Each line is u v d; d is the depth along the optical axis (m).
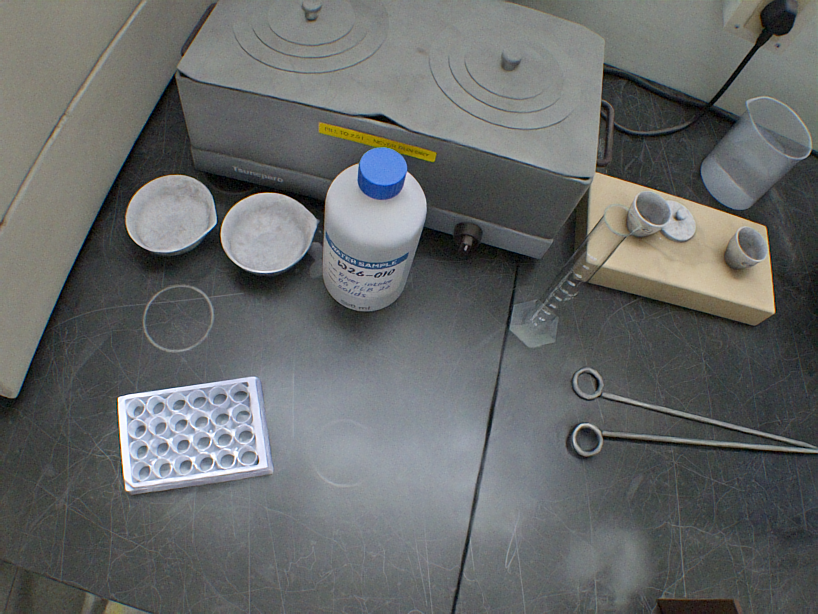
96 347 0.524
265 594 0.480
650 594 0.534
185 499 0.495
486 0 0.557
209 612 0.467
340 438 0.538
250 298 0.567
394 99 0.490
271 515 0.504
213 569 0.479
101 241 0.560
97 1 0.419
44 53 0.378
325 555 0.501
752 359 0.644
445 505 0.533
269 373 0.546
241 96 0.477
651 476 0.575
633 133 0.719
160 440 0.498
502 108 0.503
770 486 0.594
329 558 0.500
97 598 1.122
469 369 0.581
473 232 0.582
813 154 0.786
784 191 0.750
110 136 0.522
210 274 0.568
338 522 0.512
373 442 0.541
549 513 0.546
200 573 0.476
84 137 0.476
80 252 0.552
